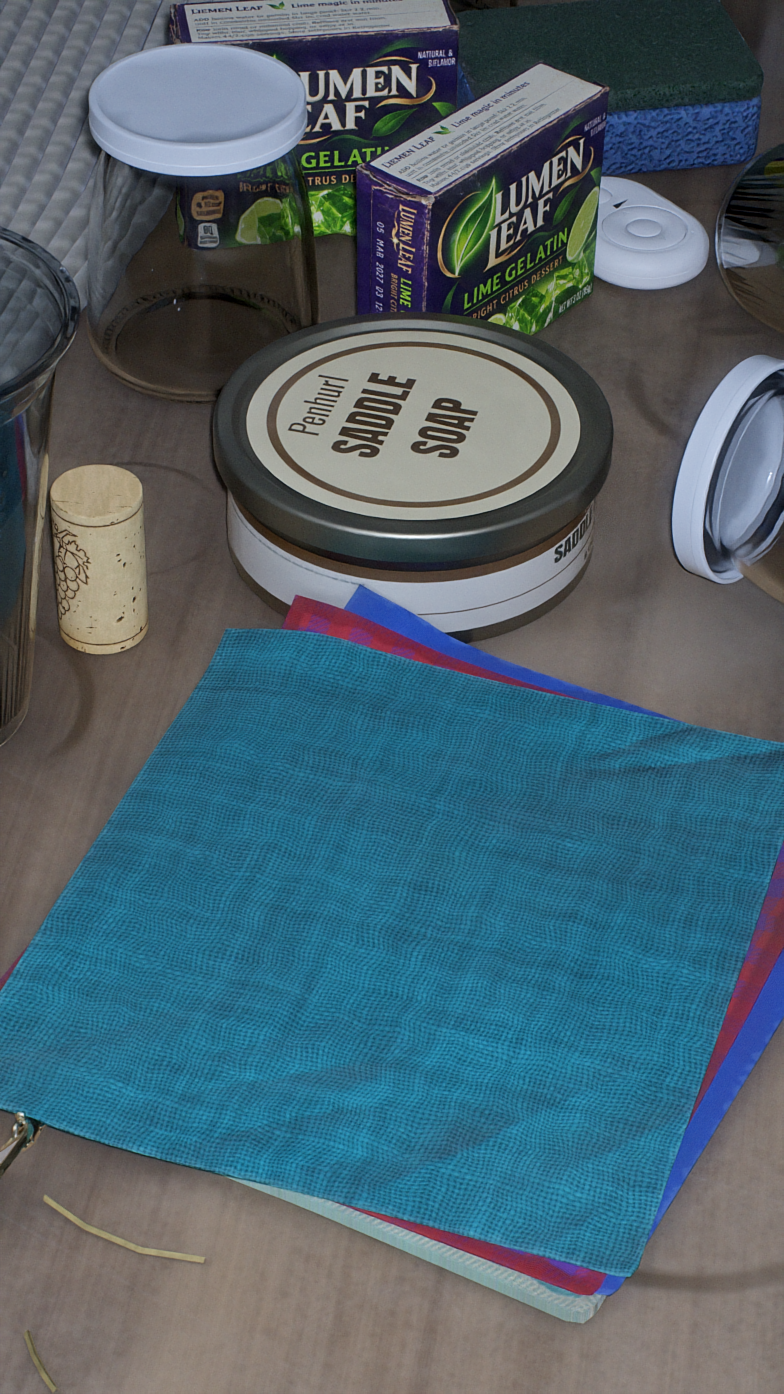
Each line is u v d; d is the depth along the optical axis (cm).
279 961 71.5
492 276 90.0
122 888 73.3
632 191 98.0
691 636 82.3
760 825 75.3
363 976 71.1
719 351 93.1
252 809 75.5
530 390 84.3
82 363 92.0
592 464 81.4
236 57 89.1
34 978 70.9
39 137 100.7
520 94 90.4
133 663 81.0
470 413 83.4
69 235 95.8
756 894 73.4
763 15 110.3
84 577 79.5
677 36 102.1
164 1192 66.8
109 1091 68.2
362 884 73.5
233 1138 67.2
